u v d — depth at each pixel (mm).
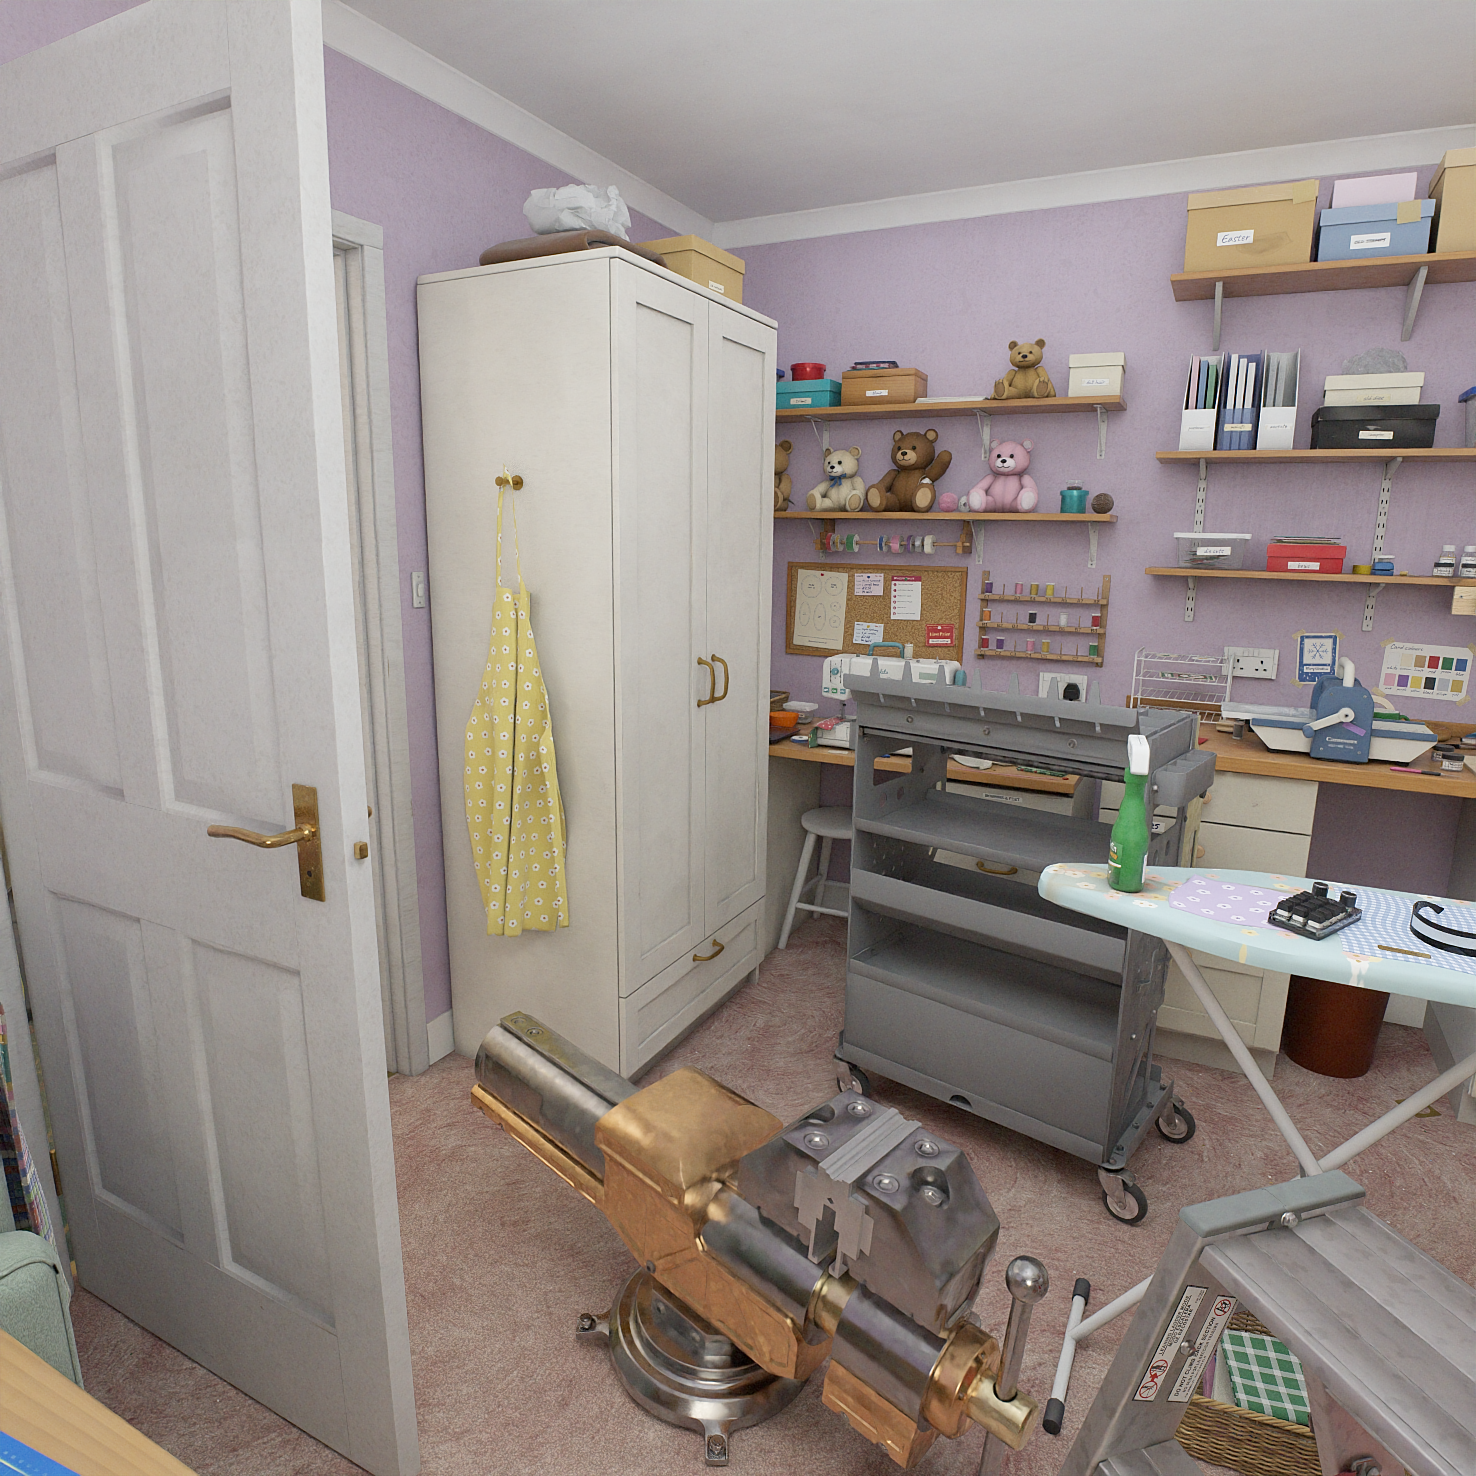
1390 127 2385
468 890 2452
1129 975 1896
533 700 2188
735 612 2597
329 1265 1347
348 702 1148
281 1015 1294
